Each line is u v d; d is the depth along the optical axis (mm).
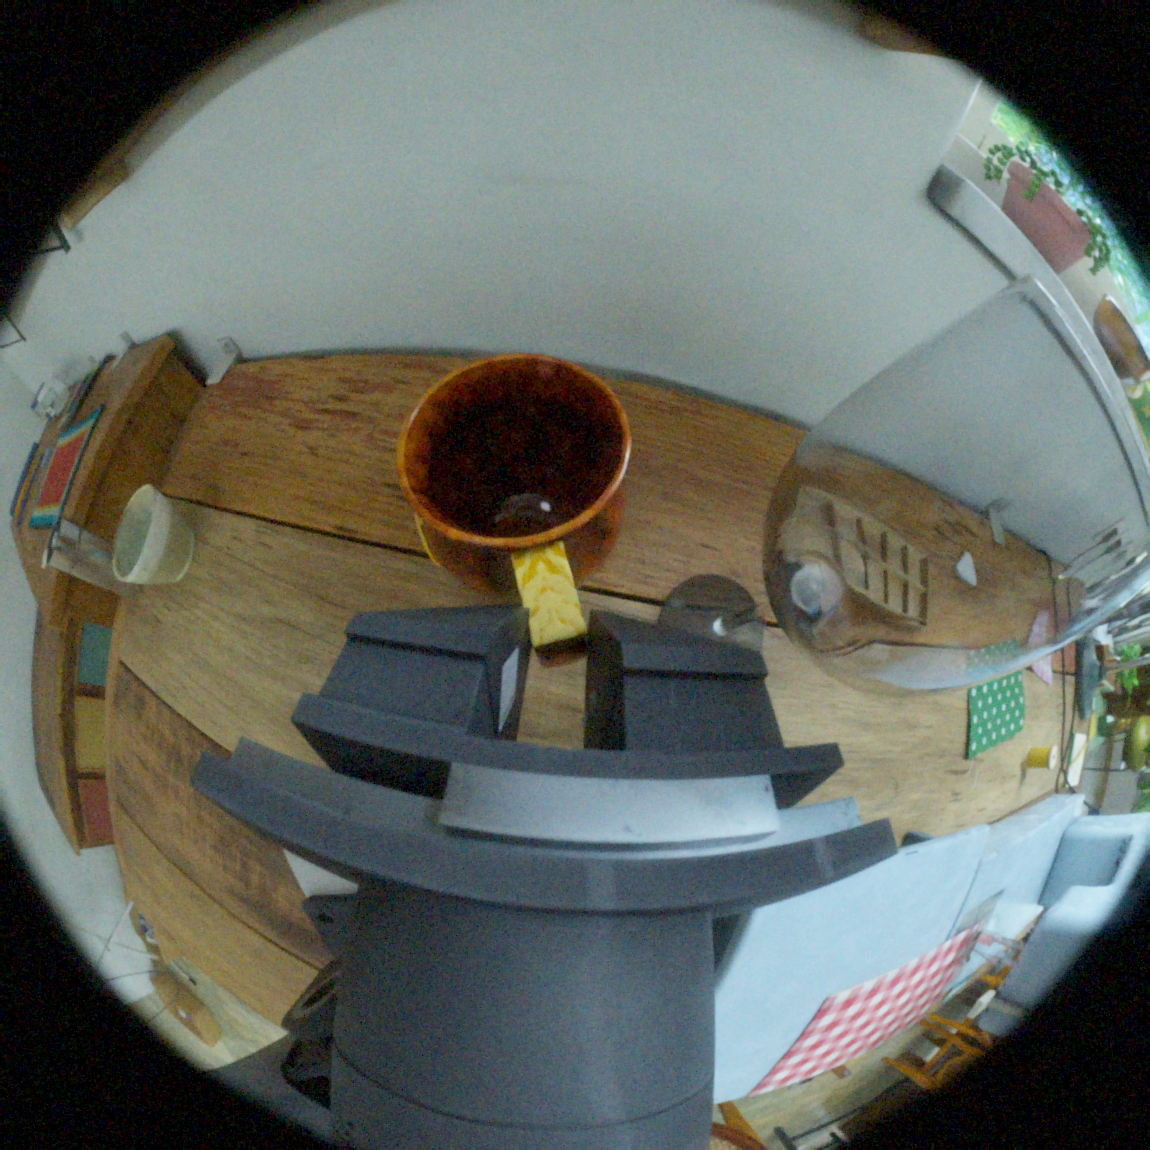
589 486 218
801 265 164
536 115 102
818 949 106
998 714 216
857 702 219
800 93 56
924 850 121
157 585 207
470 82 77
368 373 273
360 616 60
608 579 234
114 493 206
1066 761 191
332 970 71
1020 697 218
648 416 271
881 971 93
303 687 202
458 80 74
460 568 154
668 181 136
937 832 185
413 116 94
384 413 261
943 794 196
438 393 140
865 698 220
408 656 57
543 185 150
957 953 81
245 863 154
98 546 144
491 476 222
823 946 106
